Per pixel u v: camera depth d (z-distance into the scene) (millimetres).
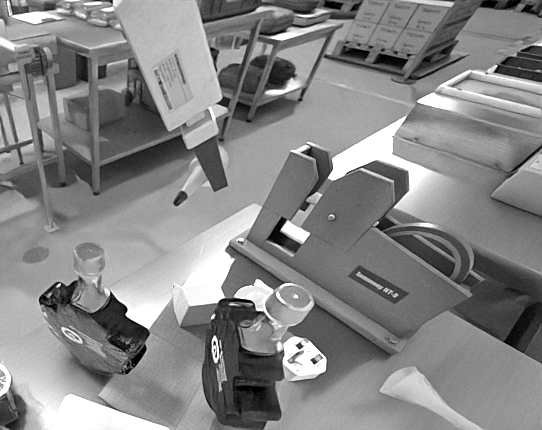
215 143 222
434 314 332
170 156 2464
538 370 357
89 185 2219
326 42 2747
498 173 619
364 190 329
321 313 411
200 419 324
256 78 2734
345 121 2823
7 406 294
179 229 1900
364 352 375
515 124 592
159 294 435
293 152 368
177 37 169
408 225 327
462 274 309
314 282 429
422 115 671
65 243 1834
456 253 305
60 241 1846
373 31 3583
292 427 322
